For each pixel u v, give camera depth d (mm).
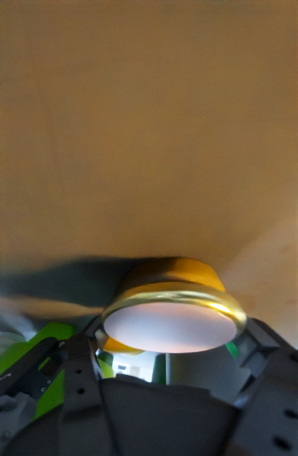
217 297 50
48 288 146
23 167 66
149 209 69
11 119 54
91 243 92
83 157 59
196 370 113
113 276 112
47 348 77
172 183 60
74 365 56
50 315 204
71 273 120
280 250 72
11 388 58
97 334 87
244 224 66
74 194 71
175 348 87
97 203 72
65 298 156
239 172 53
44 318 218
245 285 94
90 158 59
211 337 66
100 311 163
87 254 100
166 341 80
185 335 69
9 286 160
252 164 51
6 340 313
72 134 54
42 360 72
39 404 138
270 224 64
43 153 60
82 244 94
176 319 60
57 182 68
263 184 55
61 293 149
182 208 66
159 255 89
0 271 139
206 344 74
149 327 70
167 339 77
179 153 52
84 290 136
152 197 65
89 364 55
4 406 51
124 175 61
